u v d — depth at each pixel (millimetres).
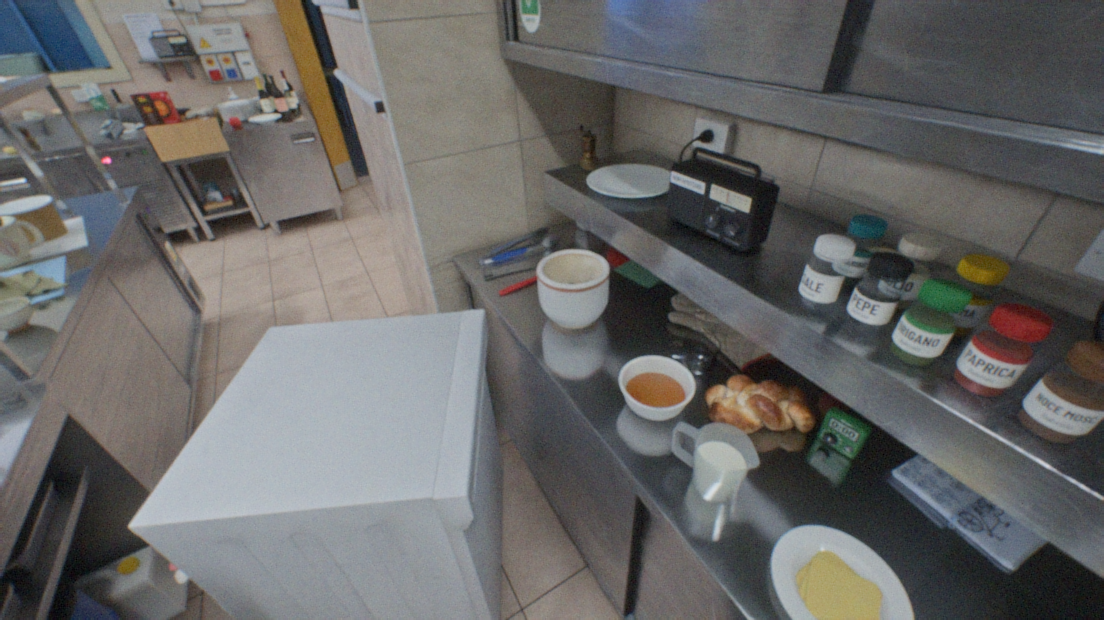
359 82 1512
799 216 1102
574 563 1589
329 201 3840
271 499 882
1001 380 598
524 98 1460
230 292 3123
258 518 866
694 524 785
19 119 3301
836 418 864
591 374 1092
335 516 885
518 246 1635
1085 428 534
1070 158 418
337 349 1243
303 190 3698
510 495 1808
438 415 1039
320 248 3606
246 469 940
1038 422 563
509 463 1929
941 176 864
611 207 1187
